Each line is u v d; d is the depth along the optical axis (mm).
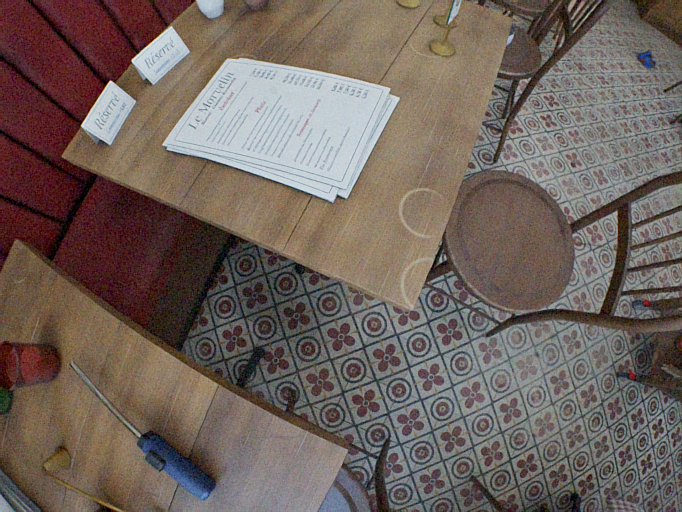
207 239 873
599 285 1062
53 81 445
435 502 930
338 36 384
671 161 1189
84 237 639
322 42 382
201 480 261
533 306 594
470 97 359
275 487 276
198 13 412
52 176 558
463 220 630
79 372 279
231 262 1097
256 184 336
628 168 1171
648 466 908
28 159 476
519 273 607
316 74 359
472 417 985
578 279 1068
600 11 423
